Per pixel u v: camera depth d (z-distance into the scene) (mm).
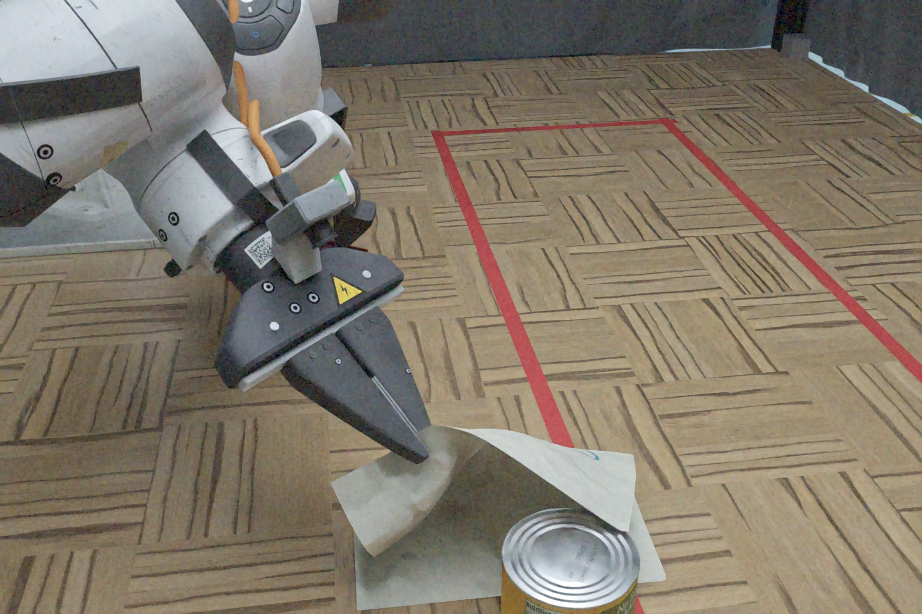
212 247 561
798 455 751
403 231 1111
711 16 1764
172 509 701
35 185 478
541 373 853
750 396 821
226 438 774
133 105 488
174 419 797
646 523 686
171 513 698
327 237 534
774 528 680
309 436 776
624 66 1697
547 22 1728
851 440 767
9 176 465
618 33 1759
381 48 1709
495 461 708
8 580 642
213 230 551
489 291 985
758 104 1508
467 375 851
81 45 466
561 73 1662
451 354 881
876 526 681
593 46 1769
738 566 649
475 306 958
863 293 976
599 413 801
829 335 906
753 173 1259
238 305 542
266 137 556
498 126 1425
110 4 471
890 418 792
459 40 1729
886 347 887
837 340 898
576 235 1099
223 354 527
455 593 628
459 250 1067
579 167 1281
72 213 1115
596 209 1162
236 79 618
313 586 635
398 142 1369
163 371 860
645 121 1440
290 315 548
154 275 1020
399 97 1550
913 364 862
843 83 1601
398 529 581
